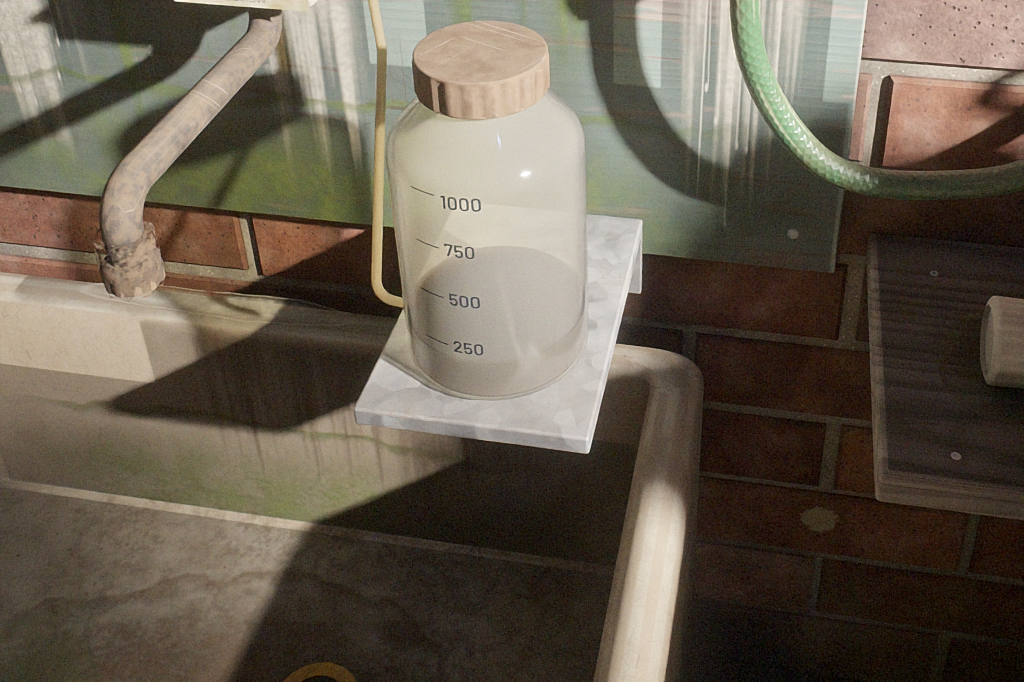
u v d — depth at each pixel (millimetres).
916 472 582
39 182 835
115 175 536
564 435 597
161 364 821
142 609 821
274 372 806
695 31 687
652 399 738
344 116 760
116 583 840
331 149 776
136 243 538
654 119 722
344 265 853
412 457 826
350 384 799
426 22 714
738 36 619
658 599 606
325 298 875
